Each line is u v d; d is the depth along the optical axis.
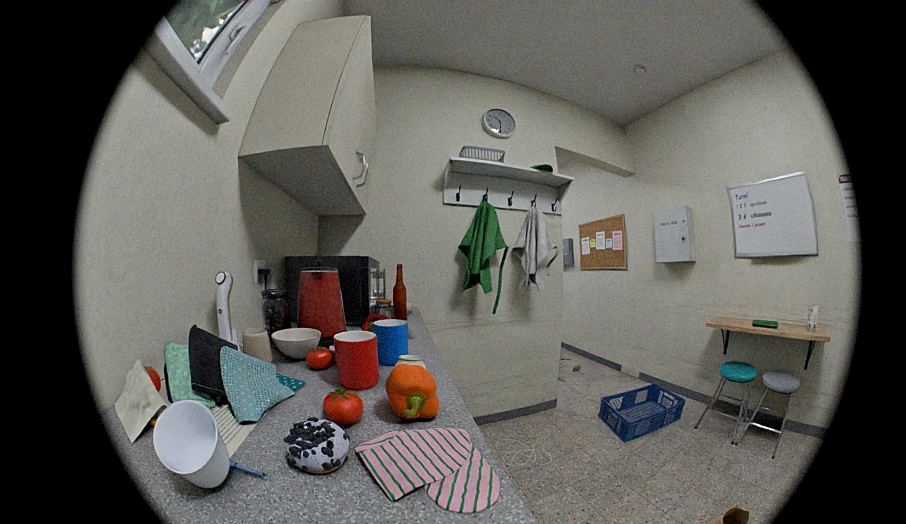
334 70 0.518
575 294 3.130
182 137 0.204
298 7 0.383
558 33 1.046
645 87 1.340
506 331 1.620
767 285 0.766
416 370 0.319
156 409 0.082
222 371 0.222
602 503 0.674
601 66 1.274
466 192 1.533
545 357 1.705
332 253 1.330
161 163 0.165
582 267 2.974
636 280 2.127
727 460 0.504
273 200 0.729
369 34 0.619
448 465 0.201
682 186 1.506
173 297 0.246
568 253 3.153
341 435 0.204
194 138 0.246
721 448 0.623
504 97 1.642
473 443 0.247
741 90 0.612
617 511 0.590
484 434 1.436
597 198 2.655
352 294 0.848
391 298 1.425
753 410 0.639
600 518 0.584
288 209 0.875
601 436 1.232
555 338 1.727
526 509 0.139
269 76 0.450
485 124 1.550
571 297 3.214
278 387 0.292
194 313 0.316
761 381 0.682
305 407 0.280
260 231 0.655
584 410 1.609
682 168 1.468
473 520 0.130
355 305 0.850
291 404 0.277
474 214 1.565
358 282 0.855
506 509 0.141
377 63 1.359
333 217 1.330
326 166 0.658
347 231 1.355
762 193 0.742
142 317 0.144
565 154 1.881
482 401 1.573
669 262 1.714
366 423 0.273
